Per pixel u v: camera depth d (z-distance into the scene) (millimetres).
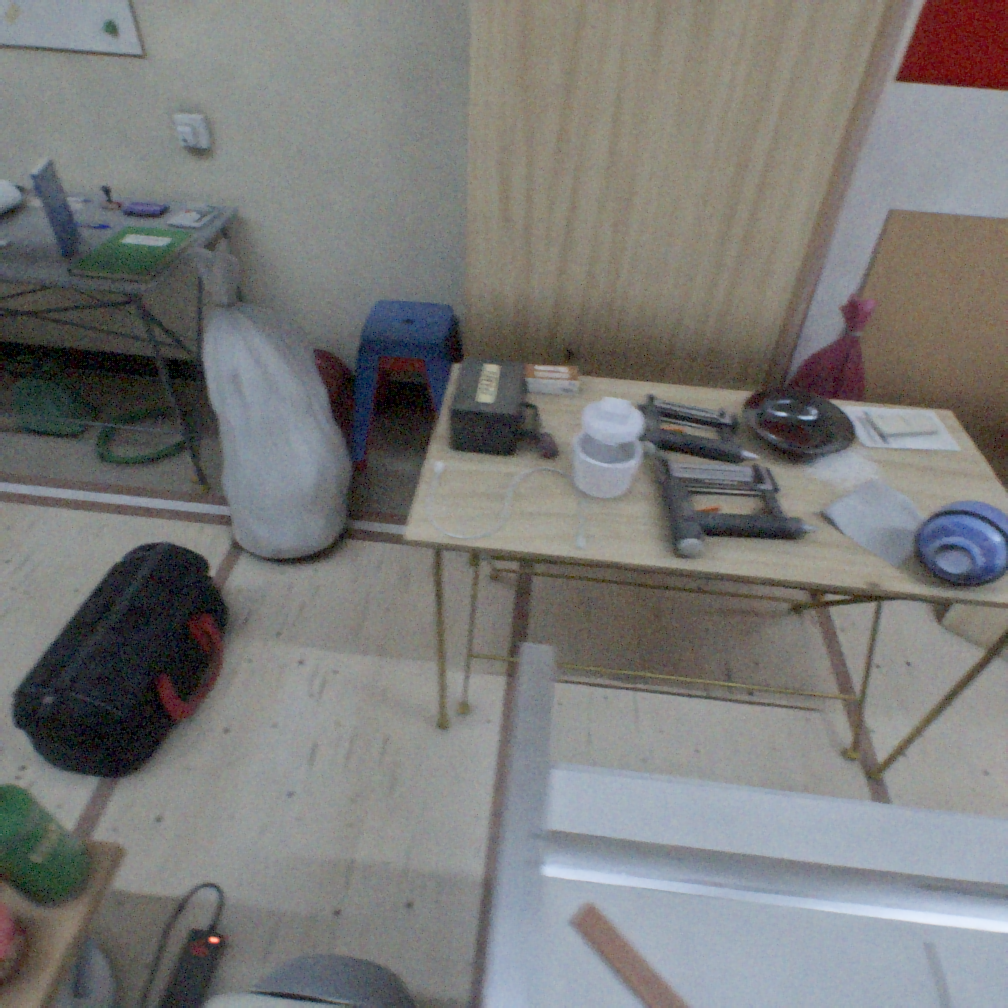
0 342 2614
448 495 1283
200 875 1413
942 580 1183
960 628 1967
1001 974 690
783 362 2069
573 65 1617
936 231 1997
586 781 825
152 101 2028
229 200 2208
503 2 1557
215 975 1288
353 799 1543
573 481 1325
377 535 2157
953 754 1698
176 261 1868
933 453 1456
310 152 2081
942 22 1714
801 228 1786
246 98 1996
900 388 2281
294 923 1358
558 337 2030
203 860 1435
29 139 2140
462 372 1400
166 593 1629
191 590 1666
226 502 2233
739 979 683
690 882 744
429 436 2553
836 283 2127
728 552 1208
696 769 1636
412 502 2281
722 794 822
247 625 1880
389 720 1691
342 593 1979
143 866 1421
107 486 2261
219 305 1680
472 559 2059
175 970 1265
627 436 1202
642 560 1183
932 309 2125
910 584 1173
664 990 665
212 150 2107
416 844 1479
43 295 2522
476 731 1680
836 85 1592
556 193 1790
